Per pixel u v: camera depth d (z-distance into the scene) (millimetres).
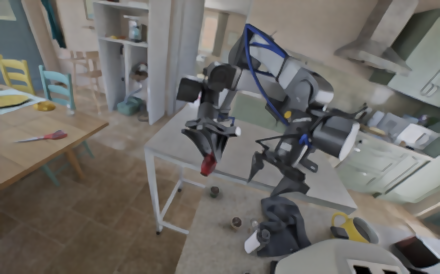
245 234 362
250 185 526
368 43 1188
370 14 1272
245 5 3593
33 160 518
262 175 539
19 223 820
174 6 1638
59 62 2425
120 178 1334
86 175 1256
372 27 1219
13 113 699
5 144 535
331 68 1639
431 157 1362
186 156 537
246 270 292
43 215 901
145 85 2325
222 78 349
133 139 1837
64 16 1941
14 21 1720
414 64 1178
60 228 874
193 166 533
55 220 901
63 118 774
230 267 292
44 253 746
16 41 1814
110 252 854
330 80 1712
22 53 1920
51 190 1055
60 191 1071
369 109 1756
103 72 1867
